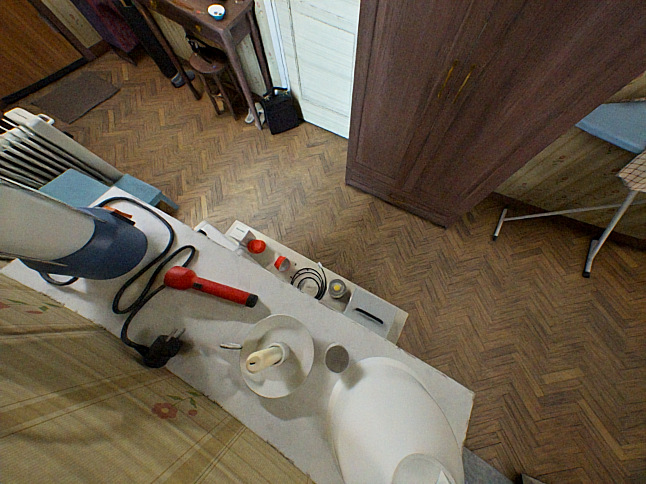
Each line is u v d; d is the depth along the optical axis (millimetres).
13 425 195
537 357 1576
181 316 364
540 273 1777
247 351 337
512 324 1646
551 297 1713
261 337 349
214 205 2010
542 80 890
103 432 214
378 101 1231
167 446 229
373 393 254
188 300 373
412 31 940
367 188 1921
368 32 1011
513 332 1628
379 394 250
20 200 273
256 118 2195
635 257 1820
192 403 300
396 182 1681
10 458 177
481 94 994
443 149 1277
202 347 348
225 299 373
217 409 315
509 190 1888
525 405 1483
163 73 2539
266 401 323
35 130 1506
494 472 1377
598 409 1490
